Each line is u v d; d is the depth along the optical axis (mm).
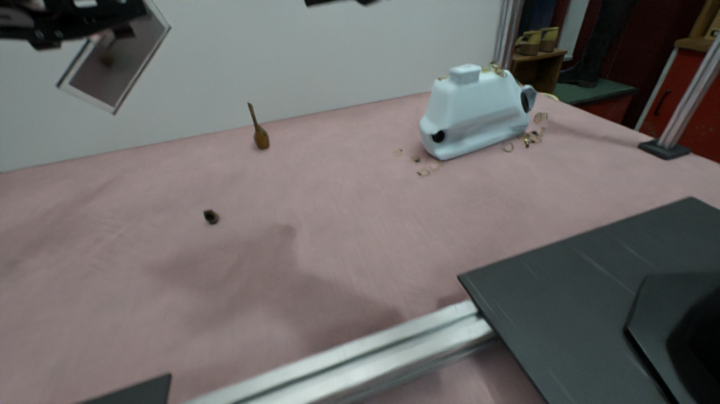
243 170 673
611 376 260
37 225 566
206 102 805
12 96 675
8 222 580
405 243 464
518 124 676
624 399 247
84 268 469
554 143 671
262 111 863
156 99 765
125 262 473
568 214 489
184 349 355
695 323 272
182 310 397
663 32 1747
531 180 569
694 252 357
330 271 431
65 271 467
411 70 935
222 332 368
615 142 656
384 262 437
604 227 398
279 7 739
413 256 442
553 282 338
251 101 839
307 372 286
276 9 740
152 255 482
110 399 274
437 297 386
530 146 668
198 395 314
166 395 275
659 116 1588
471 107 592
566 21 1883
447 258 435
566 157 623
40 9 259
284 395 272
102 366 345
